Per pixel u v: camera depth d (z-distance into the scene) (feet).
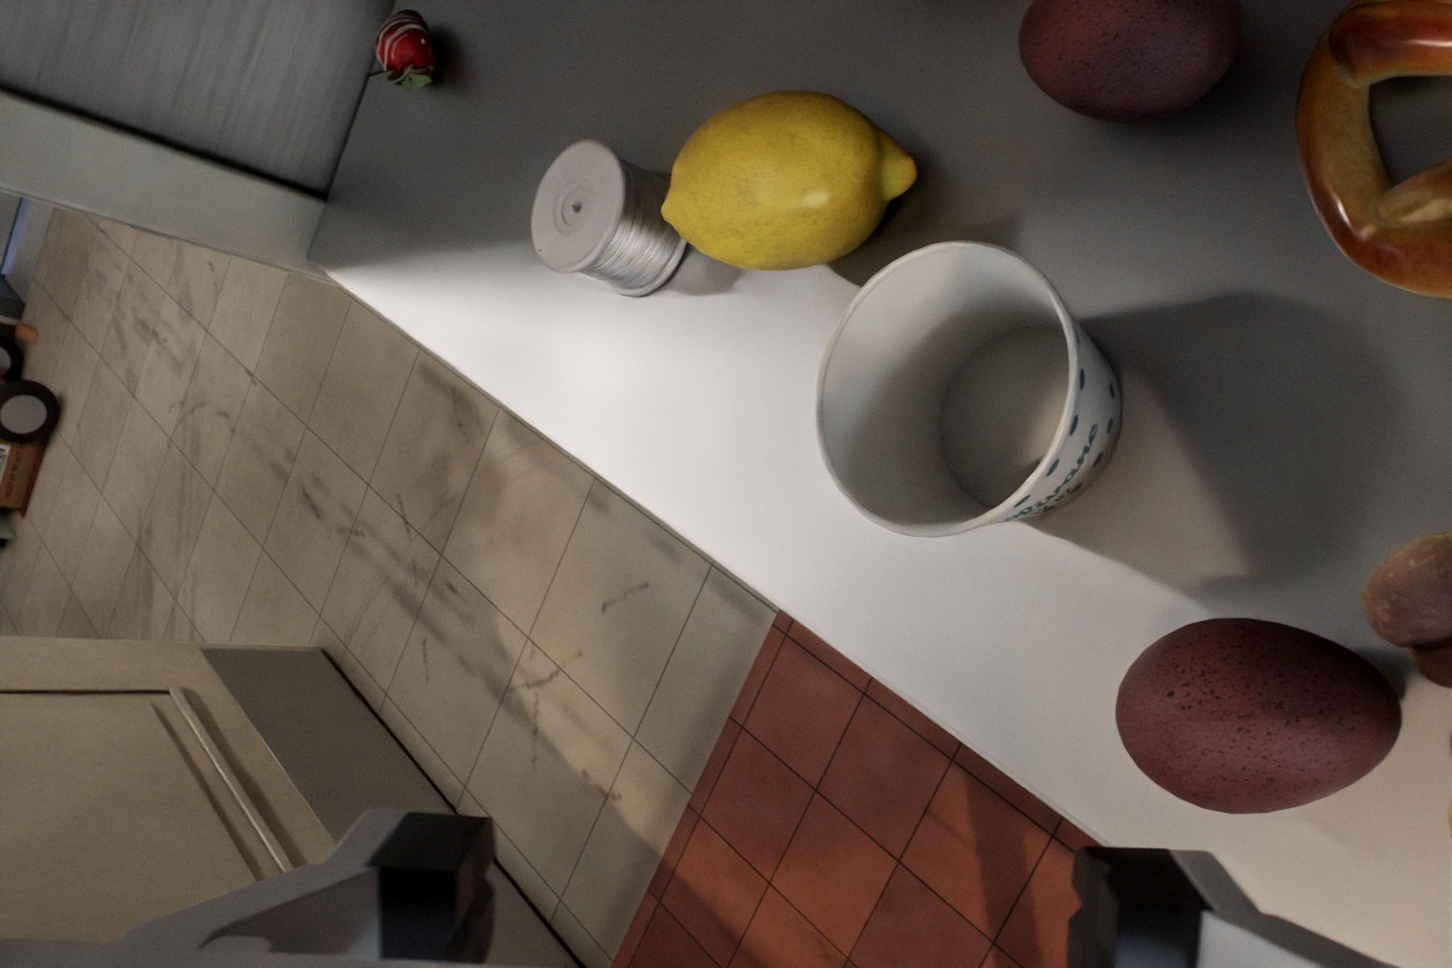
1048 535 1.456
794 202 1.524
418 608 7.380
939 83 1.643
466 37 2.445
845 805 5.110
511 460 6.935
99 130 2.394
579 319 2.098
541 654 6.554
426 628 7.299
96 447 11.135
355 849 0.418
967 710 1.501
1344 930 1.192
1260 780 1.107
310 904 0.381
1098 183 1.466
